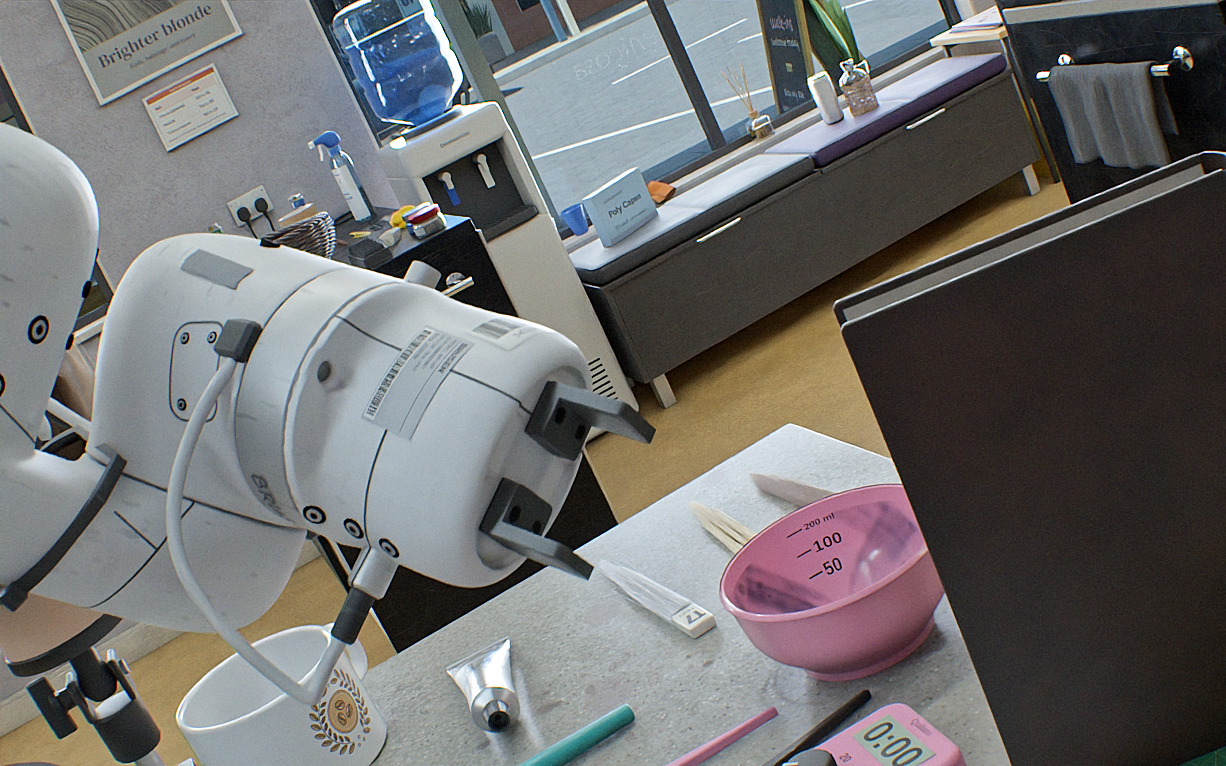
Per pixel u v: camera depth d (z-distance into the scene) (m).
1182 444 0.550
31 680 4.134
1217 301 0.531
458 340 0.402
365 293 0.413
